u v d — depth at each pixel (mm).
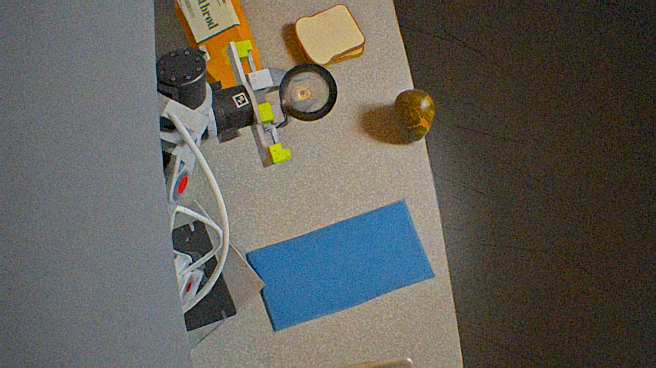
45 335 123
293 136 843
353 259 814
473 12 1837
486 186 1749
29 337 114
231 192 831
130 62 238
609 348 1667
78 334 144
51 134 148
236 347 798
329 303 804
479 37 1823
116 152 207
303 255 815
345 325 803
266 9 874
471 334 1682
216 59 749
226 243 479
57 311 134
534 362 1666
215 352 797
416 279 809
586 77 1805
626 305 1688
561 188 1748
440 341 799
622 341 1669
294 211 827
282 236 822
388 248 816
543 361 1666
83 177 170
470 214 1737
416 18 1832
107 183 193
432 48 1816
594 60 1816
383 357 796
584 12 1845
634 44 1829
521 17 1837
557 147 1768
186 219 812
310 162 837
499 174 1755
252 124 567
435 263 815
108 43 208
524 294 1699
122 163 213
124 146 218
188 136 452
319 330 802
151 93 270
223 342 799
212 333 801
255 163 837
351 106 849
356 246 817
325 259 814
